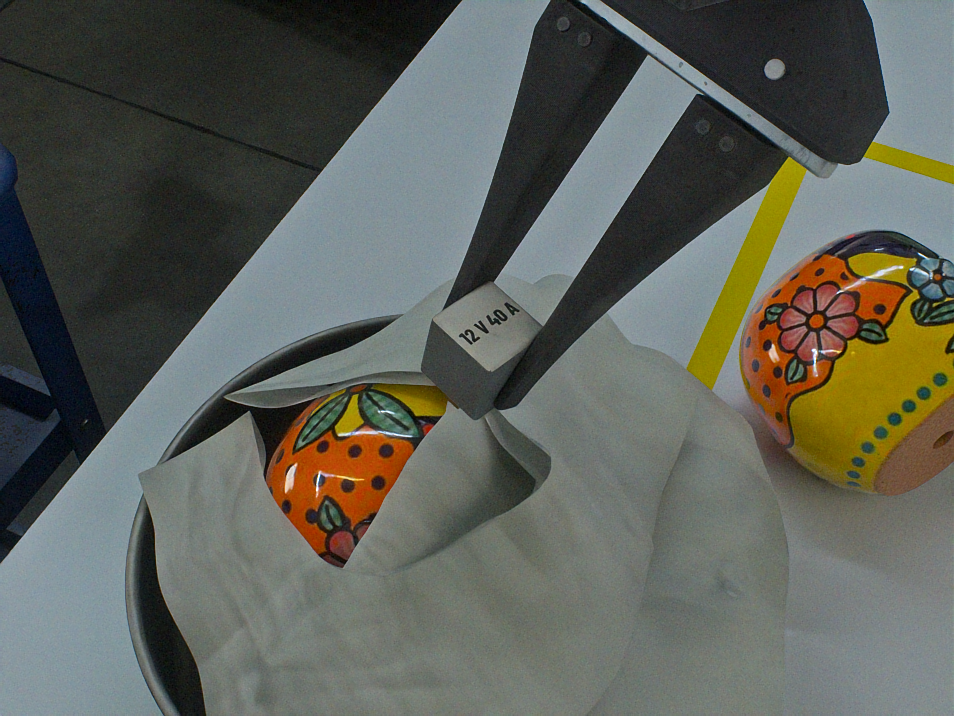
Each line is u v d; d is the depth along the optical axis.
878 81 0.339
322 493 0.456
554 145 0.372
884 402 0.557
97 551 0.599
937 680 0.565
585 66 0.361
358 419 0.465
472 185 0.772
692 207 0.349
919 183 0.781
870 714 0.554
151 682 0.464
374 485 0.451
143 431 0.646
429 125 0.808
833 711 0.554
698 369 0.680
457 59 0.853
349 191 0.766
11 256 0.868
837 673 0.566
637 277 0.374
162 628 0.532
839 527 0.616
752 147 0.338
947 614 0.587
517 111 0.375
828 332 0.572
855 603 0.589
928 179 0.784
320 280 0.717
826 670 0.567
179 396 0.661
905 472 0.583
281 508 0.466
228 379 0.669
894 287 0.565
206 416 0.548
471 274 0.394
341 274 0.720
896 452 0.561
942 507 0.625
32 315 0.916
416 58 0.853
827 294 0.579
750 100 0.331
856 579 0.598
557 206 0.761
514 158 0.378
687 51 0.339
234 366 0.675
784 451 0.646
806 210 0.763
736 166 0.341
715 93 0.351
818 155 0.327
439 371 0.399
